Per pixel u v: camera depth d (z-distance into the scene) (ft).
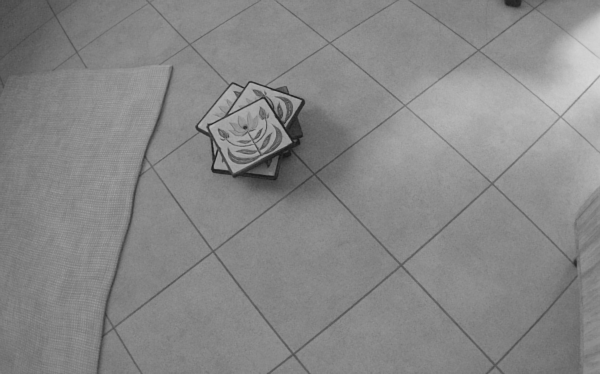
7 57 5.112
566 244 3.404
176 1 5.062
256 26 4.721
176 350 3.364
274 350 3.306
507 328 3.189
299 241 3.656
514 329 3.179
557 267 3.335
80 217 3.931
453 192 3.703
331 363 3.227
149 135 4.217
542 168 3.711
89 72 4.695
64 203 4.011
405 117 4.054
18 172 4.239
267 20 4.744
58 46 5.016
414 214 3.657
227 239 3.722
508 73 4.167
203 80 4.469
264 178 3.668
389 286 3.431
